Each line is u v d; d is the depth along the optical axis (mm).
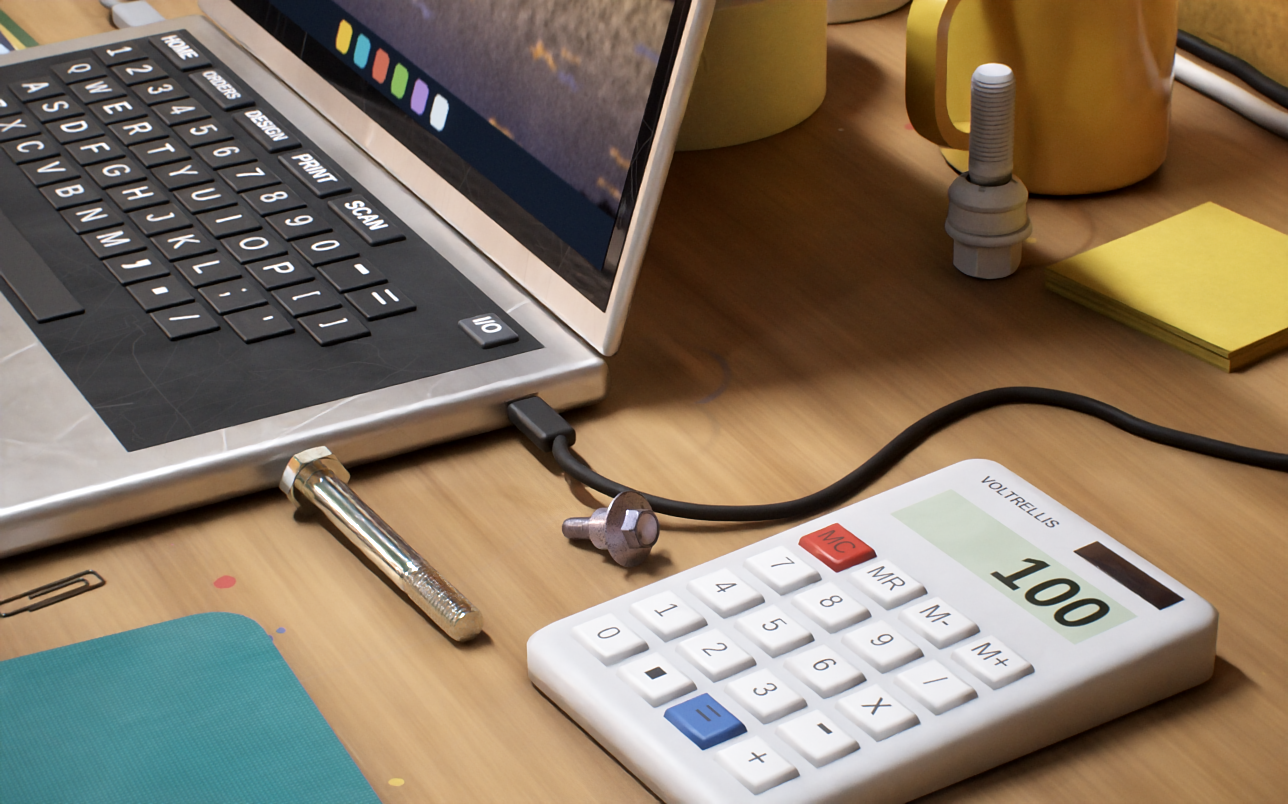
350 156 1020
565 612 797
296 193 994
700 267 978
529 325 907
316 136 1035
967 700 728
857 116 1084
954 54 1018
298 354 893
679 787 710
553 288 910
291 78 1069
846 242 992
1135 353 920
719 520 831
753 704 729
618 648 752
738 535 830
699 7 853
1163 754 735
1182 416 885
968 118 1021
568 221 903
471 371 882
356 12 1028
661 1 867
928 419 877
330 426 855
